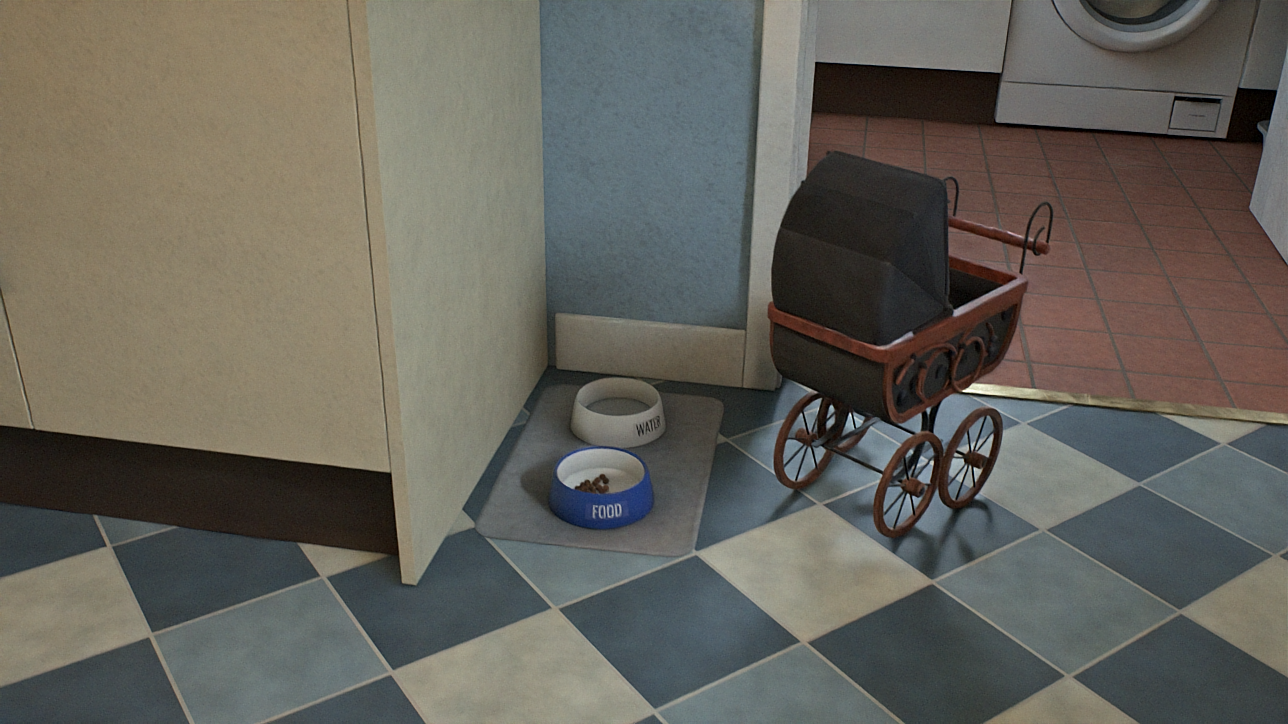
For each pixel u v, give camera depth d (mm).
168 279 1281
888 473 1428
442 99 1329
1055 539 1504
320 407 1316
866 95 3302
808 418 1778
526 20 1615
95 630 1322
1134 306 2167
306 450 1346
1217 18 3007
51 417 1399
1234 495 1600
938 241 1330
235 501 1465
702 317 1836
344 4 1109
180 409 1356
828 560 1460
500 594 1392
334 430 1326
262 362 1305
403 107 1220
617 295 1847
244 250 1247
